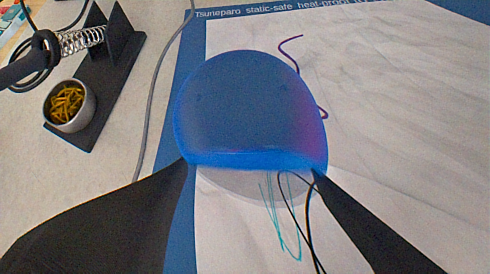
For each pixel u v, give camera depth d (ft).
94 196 0.571
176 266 0.424
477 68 0.510
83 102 0.711
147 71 0.891
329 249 0.387
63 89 0.796
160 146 0.629
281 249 0.396
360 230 0.218
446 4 0.623
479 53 0.529
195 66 0.816
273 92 0.261
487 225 0.391
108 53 0.981
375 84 0.518
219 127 0.263
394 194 0.409
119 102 0.823
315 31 0.694
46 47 1.153
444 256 0.378
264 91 0.264
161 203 0.229
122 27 0.954
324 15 0.723
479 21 0.579
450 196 0.405
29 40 1.350
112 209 0.203
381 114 0.477
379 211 0.401
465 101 0.476
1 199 0.660
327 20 0.703
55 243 0.168
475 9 0.601
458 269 0.373
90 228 0.179
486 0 0.613
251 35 0.810
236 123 0.253
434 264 0.199
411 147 0.440
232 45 0.814
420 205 0.401
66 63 1.107
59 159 0.702
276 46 0.727
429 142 0.442
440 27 0.579
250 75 0.289
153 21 1.109
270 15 0.839
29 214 0.596
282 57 0.685
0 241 0.584
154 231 0.200
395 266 0.194
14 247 0.172
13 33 1.887
